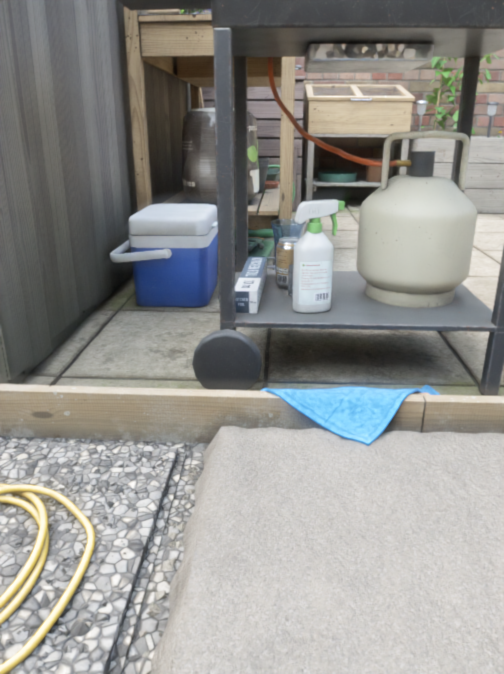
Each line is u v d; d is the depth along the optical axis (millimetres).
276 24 883
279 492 669
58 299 1292
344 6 867
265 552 576
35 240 1160
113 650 513
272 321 1076
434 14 863
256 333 1443
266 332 1455
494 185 3382
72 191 1367
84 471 769
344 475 701
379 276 1147
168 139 2484
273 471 713
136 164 1837
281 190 1842
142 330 1466
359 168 3985
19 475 761
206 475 732
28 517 677
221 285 1048
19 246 1101
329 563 559
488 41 998
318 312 1122
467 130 1277
